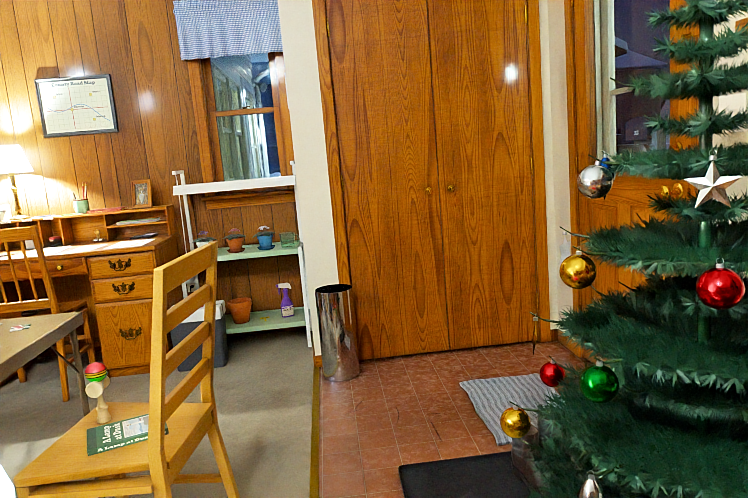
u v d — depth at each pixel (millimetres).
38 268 3216
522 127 3172
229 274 3922
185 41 3575
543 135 3173
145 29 3634
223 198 3797
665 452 1067
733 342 1078
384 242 3200
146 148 3744
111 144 3721
